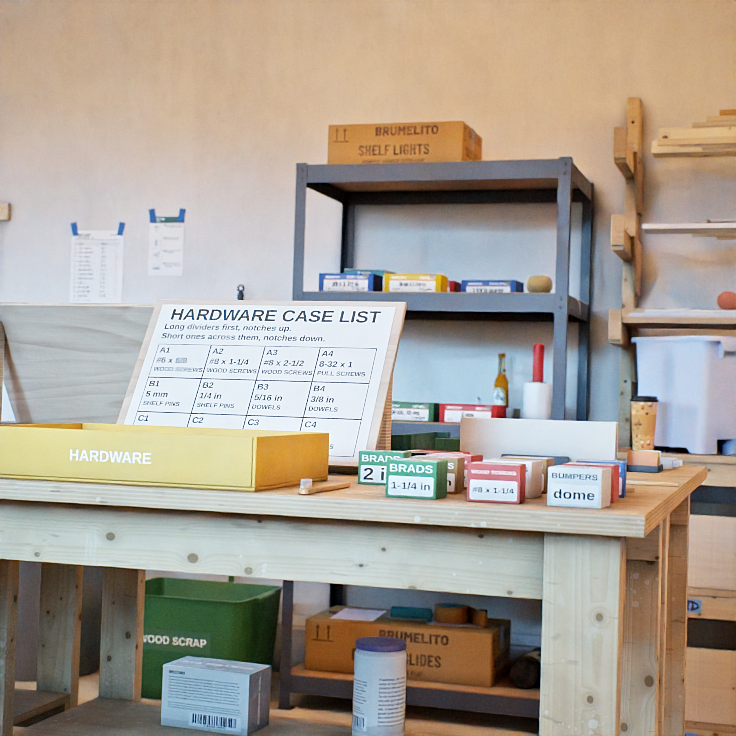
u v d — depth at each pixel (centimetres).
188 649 419.0
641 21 440.0
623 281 428.6
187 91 487.7
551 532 156.0
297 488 173.2
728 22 431.8
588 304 437.0
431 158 415.3
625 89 440.9
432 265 458.7
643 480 215.2
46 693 305.3
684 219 434.2
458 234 456.3
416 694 403.2
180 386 220.7
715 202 431.5
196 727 276.7
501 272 451.5
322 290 420.0
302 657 467.5
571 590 155.2
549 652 155.7
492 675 406.5
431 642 410.3
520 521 153.1
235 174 481.3
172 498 166.0
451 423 403.7
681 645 266.1
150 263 490.2
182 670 278.2
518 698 394.1
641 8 440.1
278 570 170.0
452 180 433.6
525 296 396.5
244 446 165.5
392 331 216.8
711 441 383.9
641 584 205.0
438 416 417.2
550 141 447.8
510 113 452.1
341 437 207.6
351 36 469.6
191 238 485.8
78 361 255.6
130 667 301.6
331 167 415.6
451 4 459.2
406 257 461.6
